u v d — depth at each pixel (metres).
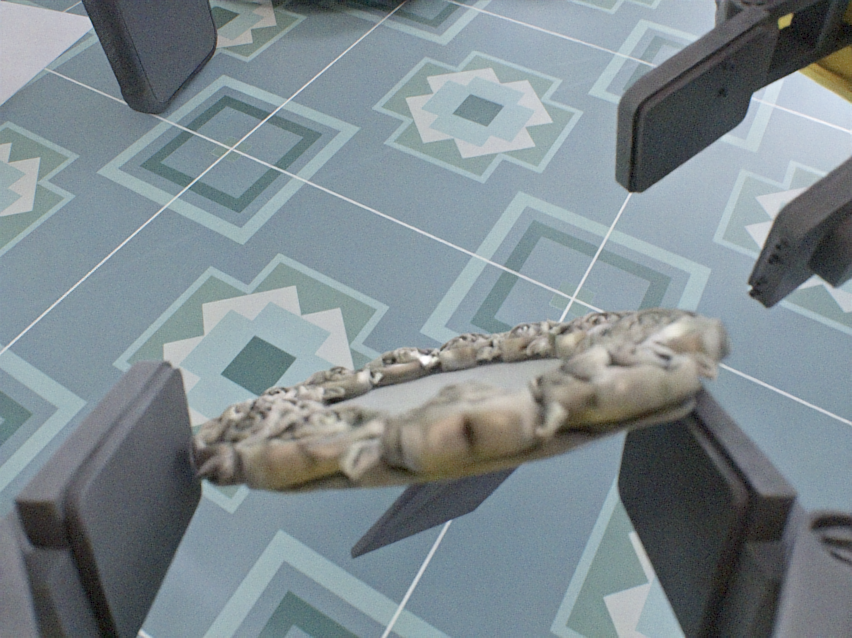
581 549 0.202
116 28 0.277
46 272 0.265
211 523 0.205
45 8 0.392
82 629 0.077
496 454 0.070
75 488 0.075
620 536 0.204
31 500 0.071
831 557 0.067
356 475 0.075
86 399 0.231
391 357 0.175
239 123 0.325
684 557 0.089
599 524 0.207
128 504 0.086
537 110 0.334
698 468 0.085
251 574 0.196
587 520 0.207
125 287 0.261
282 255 0.272
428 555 0.200
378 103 0.336
